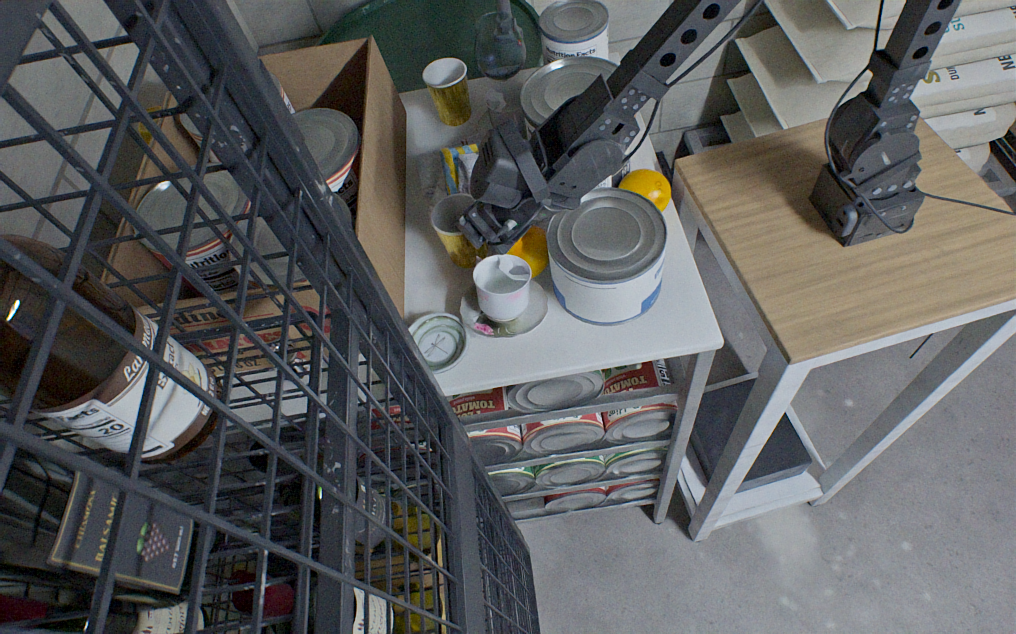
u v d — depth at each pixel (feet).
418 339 2.819
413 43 4.952
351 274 1.675
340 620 1.200
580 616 5.211
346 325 1.580
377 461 1.578
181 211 2.679
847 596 5.047
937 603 4.942
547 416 3.347
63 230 1.482
